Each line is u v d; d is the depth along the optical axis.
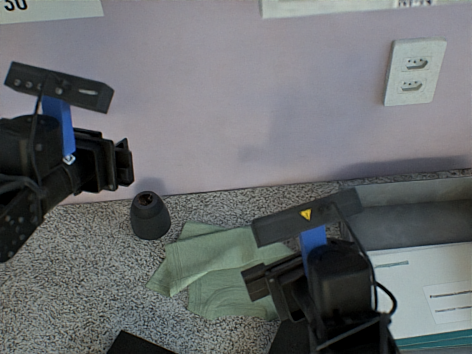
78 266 1.023
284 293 0.731
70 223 1.085
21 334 0.941
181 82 0.930
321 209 0.647
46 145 0.643
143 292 0.985
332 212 0.658
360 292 0.602
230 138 1.031
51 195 0.671
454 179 1.048
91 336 0.935
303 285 0.701
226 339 0.925
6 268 1.024
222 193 1.122
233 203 1.105
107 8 0.822
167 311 0.960
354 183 1.129
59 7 0.809
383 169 1.131
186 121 0.992
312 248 0.666
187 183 1.108
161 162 1.059
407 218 1.067
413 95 0.980
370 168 1.126
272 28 0.872
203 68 0.914
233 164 1.081
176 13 0.838
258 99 0.971
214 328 0.938
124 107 0.957
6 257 0.614
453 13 0.883
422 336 0.906
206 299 0.970
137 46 0.873
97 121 0.974
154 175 1.083
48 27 0.836
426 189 1.063
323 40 0.897
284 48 0.901
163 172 1.079
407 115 1.031
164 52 0.885
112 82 0.918
